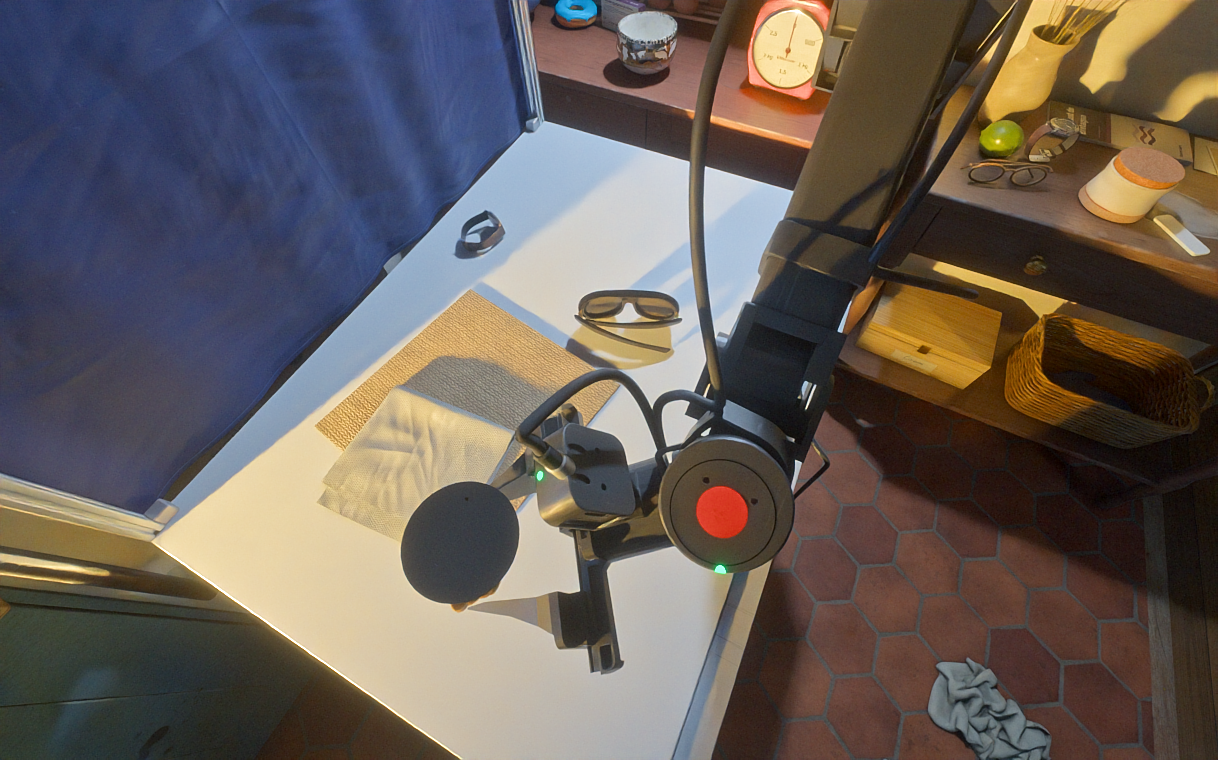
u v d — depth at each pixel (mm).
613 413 595
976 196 867
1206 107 921
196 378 532
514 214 783
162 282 474
